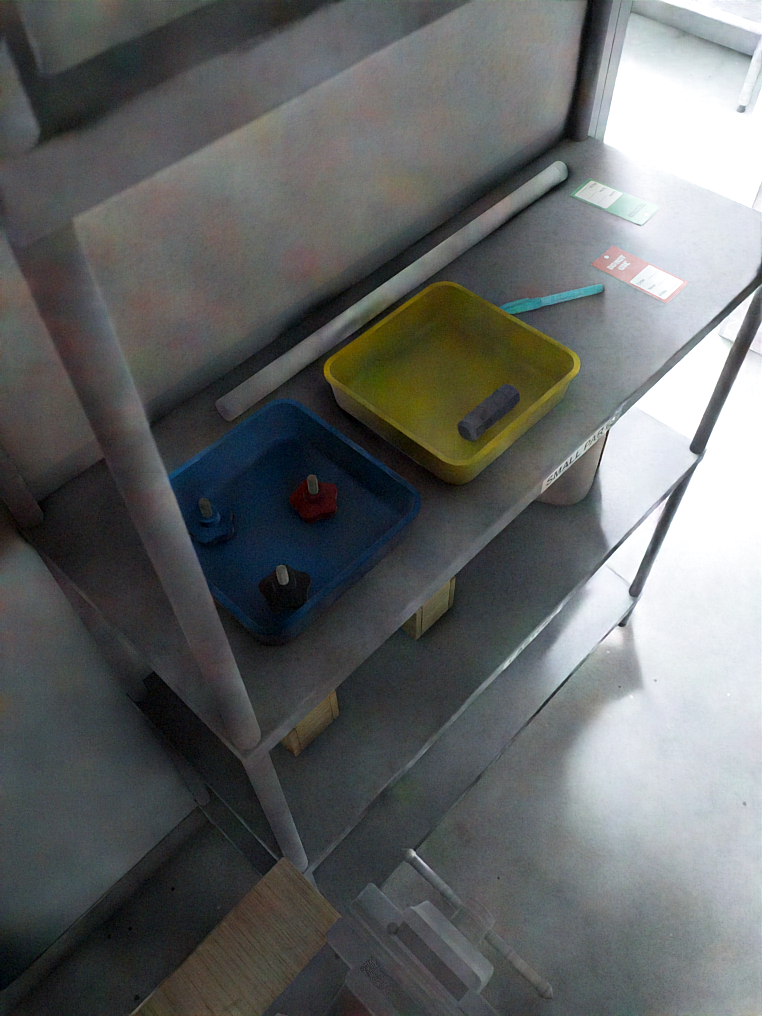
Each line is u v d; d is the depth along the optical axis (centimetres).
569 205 114.7
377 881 151.3
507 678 173.1
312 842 109.0
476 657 123.5
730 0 303.6
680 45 346.1
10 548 88.9
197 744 116.9
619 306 102.9
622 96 325.4
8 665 99.3
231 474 88.5
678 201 114.6
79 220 73.0
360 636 77.9
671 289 104.2
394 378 96.3
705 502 214.6
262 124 81.7
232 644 77.8
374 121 92.8
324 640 77.8
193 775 148.3
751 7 300.2
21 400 79.2
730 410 232.3
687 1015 150.7
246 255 89.9
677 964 155.3
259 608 79.4
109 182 31.1
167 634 78.5
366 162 95.6
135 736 130.7
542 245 110.0
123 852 151.1
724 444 225.4
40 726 110.9
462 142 106.6
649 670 188.5
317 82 35.7
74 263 32.3
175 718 119.2
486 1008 62.8
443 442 90.6
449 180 109.1
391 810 158.4
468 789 161.5
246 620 73.5
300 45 34.0
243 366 98.5
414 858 76.0
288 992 73.5
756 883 162.8
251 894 79.4
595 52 113.3
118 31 32.0
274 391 96.1
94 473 89.8
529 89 110.8
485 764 163.0
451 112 101.7
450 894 74.3
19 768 112.8
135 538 84.9
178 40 32.5
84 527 85.8
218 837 170.0
